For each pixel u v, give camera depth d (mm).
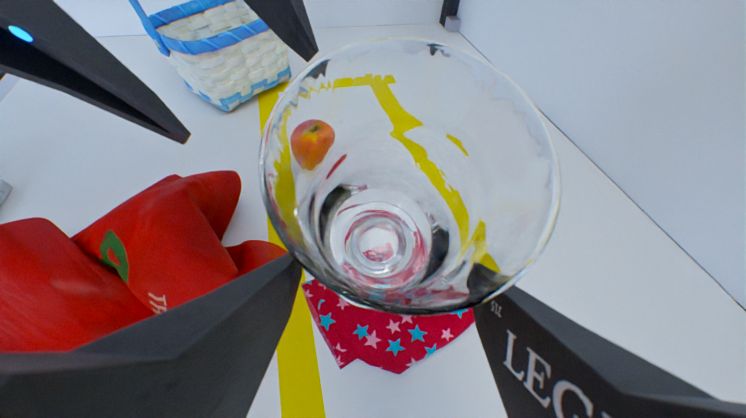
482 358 280
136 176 392
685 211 365
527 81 568
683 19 336
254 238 345
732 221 325
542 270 342
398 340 280
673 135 363
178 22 471
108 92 104
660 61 363
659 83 368
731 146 316
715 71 318
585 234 379
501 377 81
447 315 294
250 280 75
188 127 459
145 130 449
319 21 707
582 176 446
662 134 374
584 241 372
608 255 361
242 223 356
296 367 265
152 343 50
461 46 703
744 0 290
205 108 492
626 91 405
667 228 386
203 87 451
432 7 750
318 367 267
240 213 365
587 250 364
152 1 601
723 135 321
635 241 377
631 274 347
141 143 431
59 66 101
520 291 83
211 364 57
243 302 65
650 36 368
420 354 269
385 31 728
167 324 55
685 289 339
